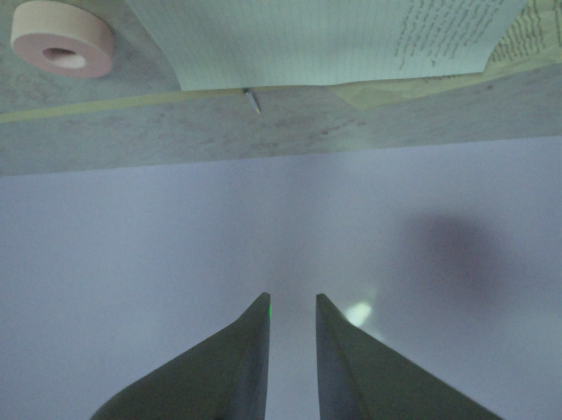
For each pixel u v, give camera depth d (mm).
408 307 592
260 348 104
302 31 321
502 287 564
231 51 356
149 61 374
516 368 547
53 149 639
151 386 71
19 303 768
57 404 718
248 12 299
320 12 293
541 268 555
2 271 788
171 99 455
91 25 303
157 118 511
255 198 676
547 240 558
